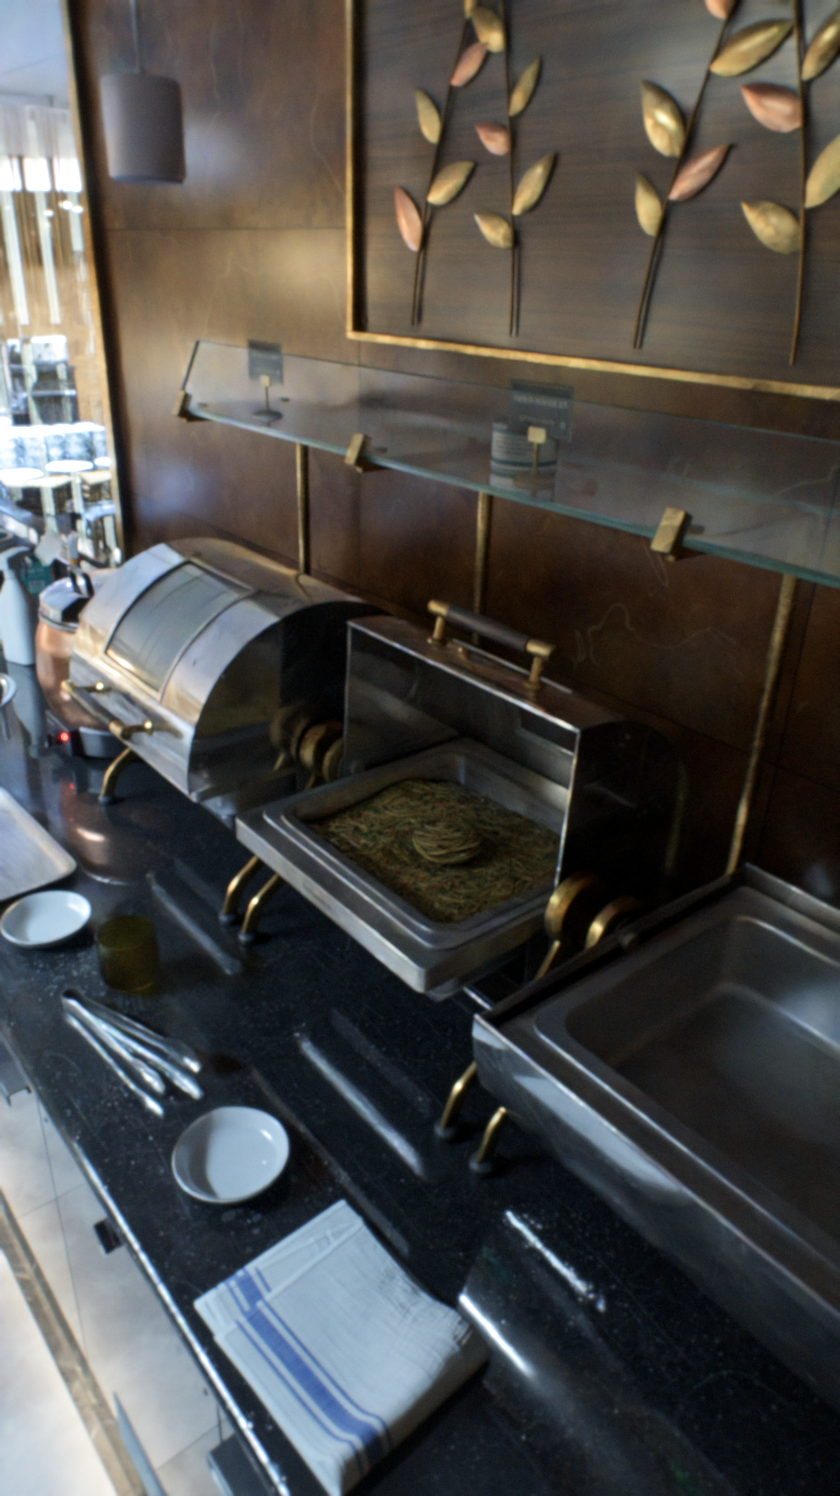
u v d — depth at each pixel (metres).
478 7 1.262
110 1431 1.636
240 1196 1.001
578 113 1.193
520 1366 0.880
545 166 1.241
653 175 1.137
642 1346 0.899
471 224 1.374
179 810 1.743
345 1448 0.782
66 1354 1.748
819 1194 0.890
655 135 1.114
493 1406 0.848
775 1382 0.874
